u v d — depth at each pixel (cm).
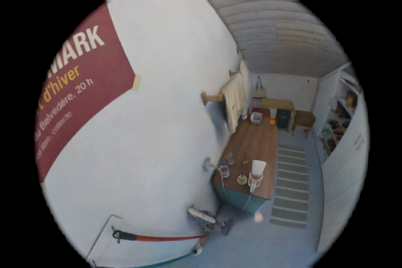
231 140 112.5
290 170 144.3
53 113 9.1
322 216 72.9
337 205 51.3
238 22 63.8
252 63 156.9
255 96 239.2
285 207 110.1
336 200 56.9
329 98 102.5
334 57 47.1
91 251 12.0
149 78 30.0
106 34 13.7
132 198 30.4
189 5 31.7
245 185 75.2
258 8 40.1
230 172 87.0
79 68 12.0
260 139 101.9
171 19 28.2
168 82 37.1
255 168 61.6
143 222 34.4
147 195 36.1
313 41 48.3
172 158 46.1
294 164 148.1
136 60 24.4
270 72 182.3
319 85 131.7
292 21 39.0
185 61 41.8
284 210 107.9
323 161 118.0
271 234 93.1
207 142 72.5
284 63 126.3
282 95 203.7
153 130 35.7
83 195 16.3
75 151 15.2
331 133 113.4
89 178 18.4
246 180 76.8
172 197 49.3
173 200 50.2
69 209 11.5
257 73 201.0
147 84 30.0
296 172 137.5
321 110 134.8
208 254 96.8
